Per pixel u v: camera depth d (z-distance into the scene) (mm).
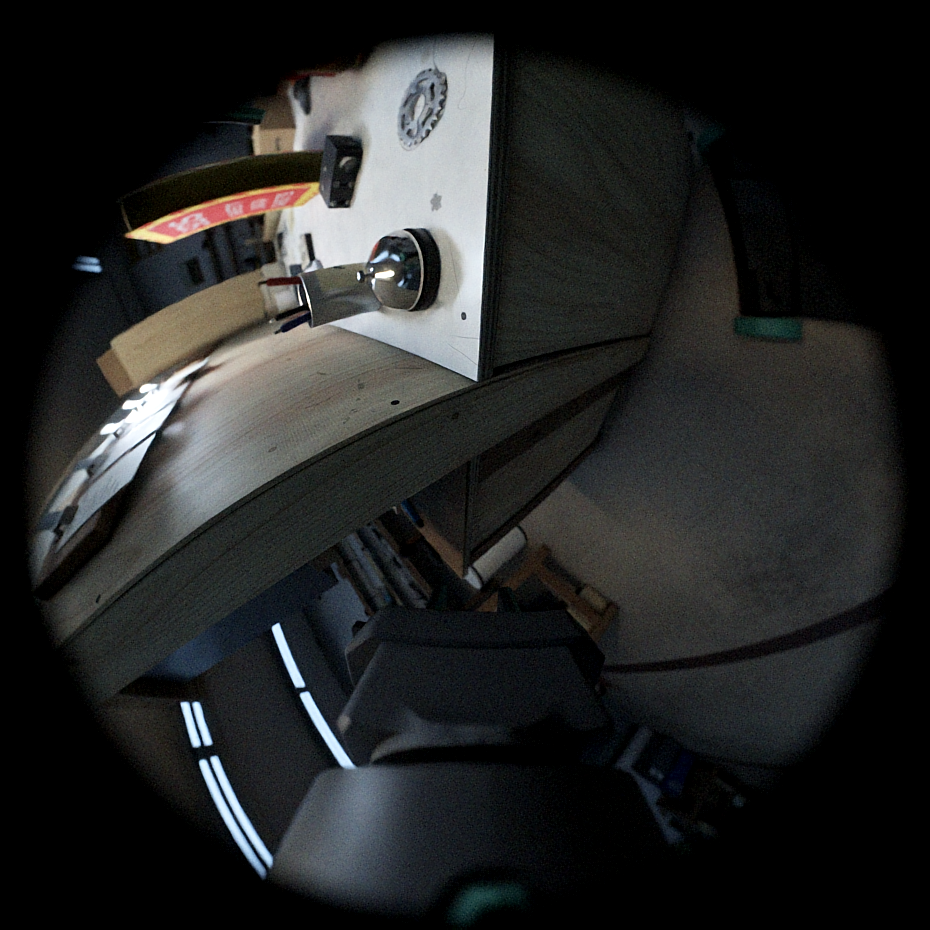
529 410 308
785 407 341
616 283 280
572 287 221
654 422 775
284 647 1799
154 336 451
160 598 81
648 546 1050
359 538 4036
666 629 1130
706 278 365
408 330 242
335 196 150
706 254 319
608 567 1367
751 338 351
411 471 219
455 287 160
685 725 1212
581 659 78
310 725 1283
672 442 747
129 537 78
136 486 111
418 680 60
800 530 377
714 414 564
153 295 989
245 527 123
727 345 425
